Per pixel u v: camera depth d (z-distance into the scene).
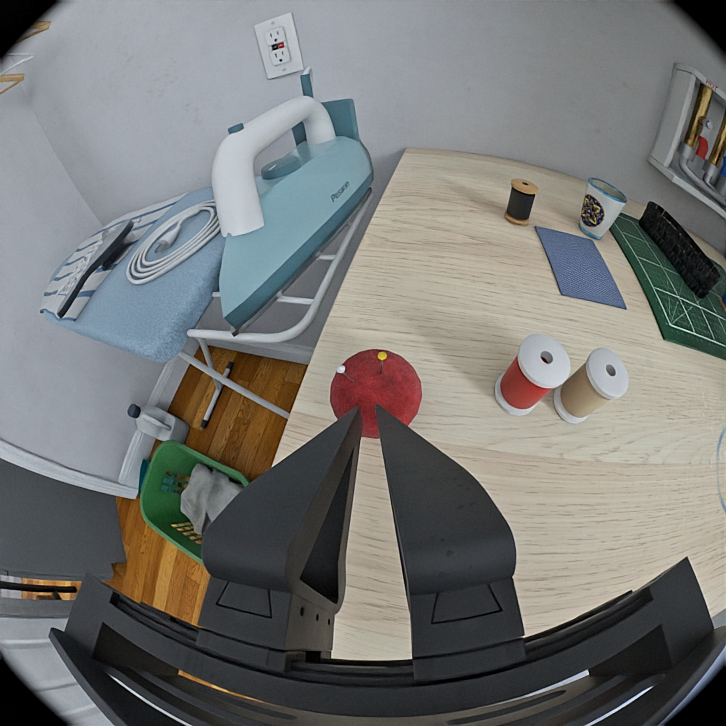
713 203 0.130
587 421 0.129
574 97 0.193
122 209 0.585
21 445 0.401
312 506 0.053
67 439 0.622
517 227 0.226
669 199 0.226
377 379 0.127
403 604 0.097
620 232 0.216
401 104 0.304
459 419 0.143
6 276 0.313
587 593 0.078
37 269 0.435
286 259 0.222
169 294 0.238
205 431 1.117
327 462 0.069
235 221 0.174
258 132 0.155
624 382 0.095
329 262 0.670
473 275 0.196
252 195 0.172
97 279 0.314
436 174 0.299
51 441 0.543
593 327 0.161
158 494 0.792
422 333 0.174
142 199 0.548
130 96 0.258
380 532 0.118
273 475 0.063
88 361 0.730
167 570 0.771
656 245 0.204
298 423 0.153
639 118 0.156
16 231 0.304
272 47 0.222
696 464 0.089
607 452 0.117
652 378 0.132
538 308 0.174
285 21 0.181
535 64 0.177
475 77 0.232
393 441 0.077
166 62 0.212
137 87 0.243
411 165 0.321
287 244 0.217
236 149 0.145
